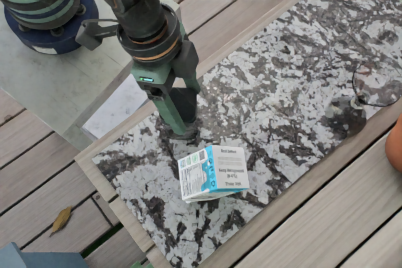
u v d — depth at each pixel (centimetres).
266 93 68.9
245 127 67.1
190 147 66.1
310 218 63.0
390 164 65.5
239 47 71.5
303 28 72.5
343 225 62.7
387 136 66.9
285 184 64.2
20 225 146.9
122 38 45.0
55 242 145.2
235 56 71.0
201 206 63.2
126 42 44.6
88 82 84.1
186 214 62.9
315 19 73.0
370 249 14.4
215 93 68.9
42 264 104.3
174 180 64.5
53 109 82.3
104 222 147.1
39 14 75.9
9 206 149.0
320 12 73.5
